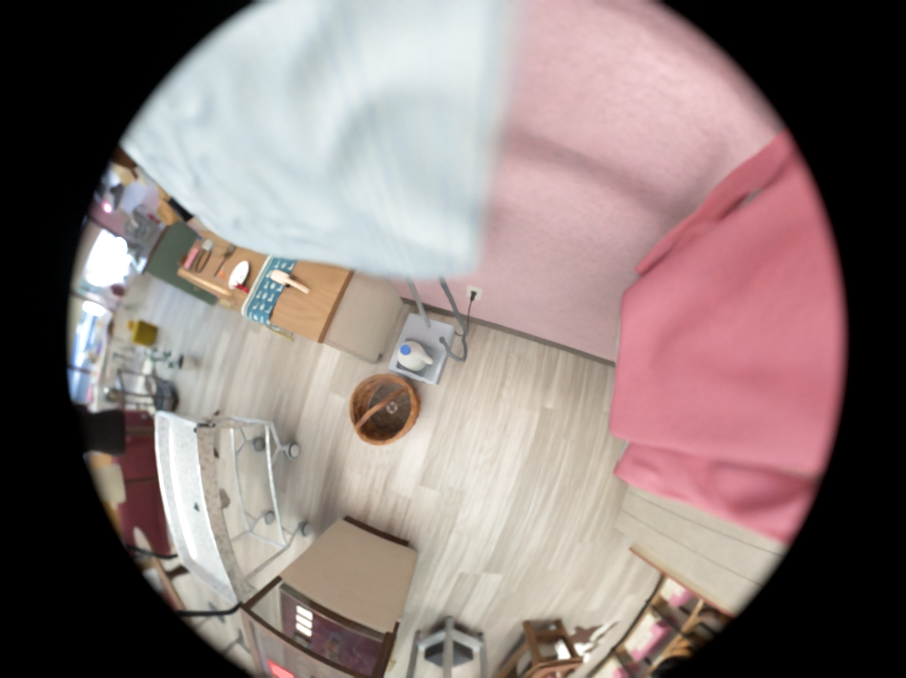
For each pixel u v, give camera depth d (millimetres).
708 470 130
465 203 110
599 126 209
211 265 772
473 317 1253
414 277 213
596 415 1186
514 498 1062
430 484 1091
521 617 759
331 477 1080
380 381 1190
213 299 1416
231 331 1343
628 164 244
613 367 1267
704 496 113
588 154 267
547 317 958
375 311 1035
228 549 332
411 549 905
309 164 92
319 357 1289
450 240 145
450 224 129
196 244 854
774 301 80
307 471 1080
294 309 675
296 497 1020
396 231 146
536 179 365
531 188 391
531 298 849
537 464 1117
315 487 1053
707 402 159
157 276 718
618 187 298
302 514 986
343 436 1157
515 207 458
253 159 86
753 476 67
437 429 1180
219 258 781
